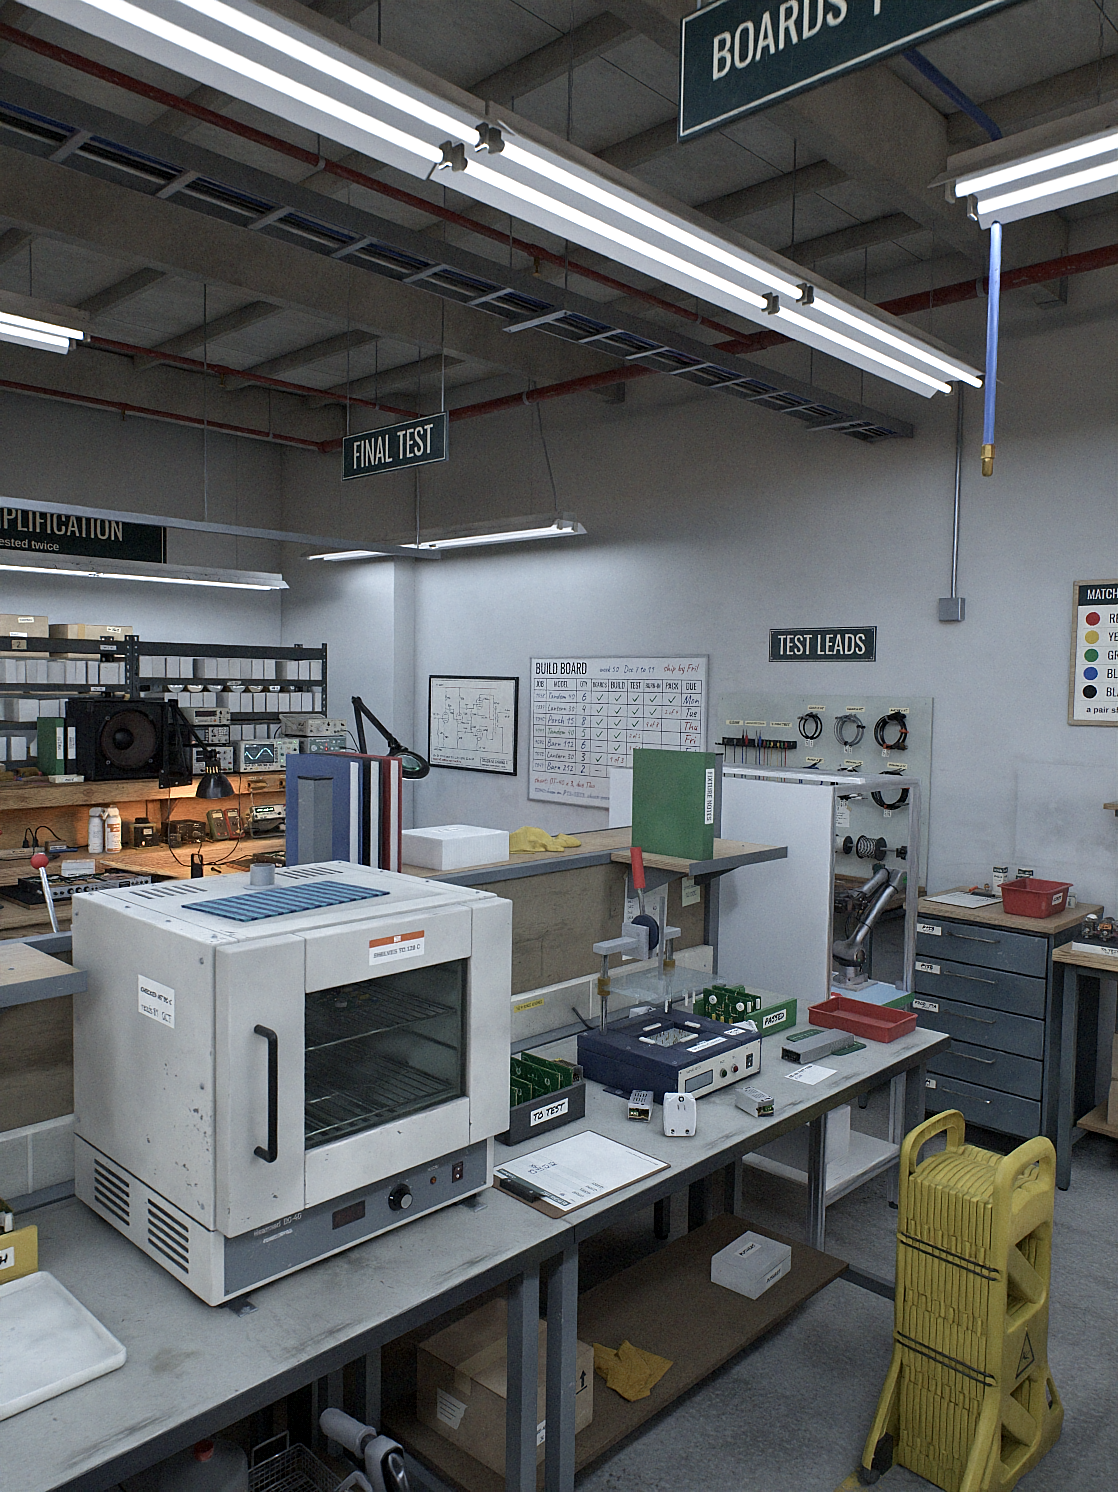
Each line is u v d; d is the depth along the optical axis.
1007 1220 2.395
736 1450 2.629
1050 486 4.644
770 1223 3.742
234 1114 1.554
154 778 5.377
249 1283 1.636
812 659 5.463
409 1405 2.487
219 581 6.887
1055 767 4.664
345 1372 2.902
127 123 2.389
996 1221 2.399
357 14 3.072
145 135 2.419
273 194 2.651
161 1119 1.687
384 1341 1.605
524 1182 2.045
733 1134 2.289
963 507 4.909
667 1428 2.703
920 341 3.460
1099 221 4.477
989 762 4.862
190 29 1.925
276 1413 2.736
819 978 3.411
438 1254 1.792
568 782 6.658
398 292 5.098
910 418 5.070
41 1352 1.510
